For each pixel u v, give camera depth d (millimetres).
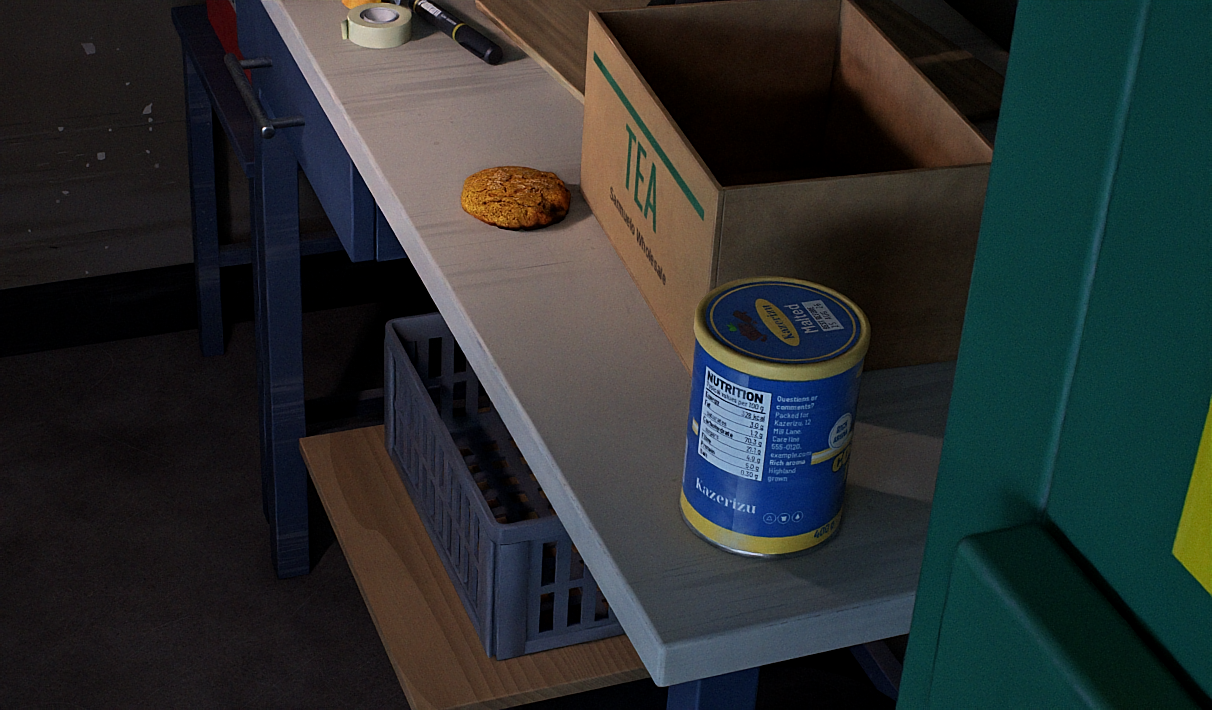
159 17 2704
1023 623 523
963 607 551
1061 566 541
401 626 2134
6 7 2622
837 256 1329
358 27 1773
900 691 664
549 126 1669
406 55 1770
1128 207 503
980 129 1707
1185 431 495
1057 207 534
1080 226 525
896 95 1475
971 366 589
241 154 2328
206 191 2773
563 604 2091
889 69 1481
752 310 1188
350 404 2552
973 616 546
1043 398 554
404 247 1547
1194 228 479
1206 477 488
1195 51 468
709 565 1204
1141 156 495
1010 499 579
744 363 1143
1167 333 496
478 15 1848
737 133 1586
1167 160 485
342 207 1762
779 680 1783
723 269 1308
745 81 1564
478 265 1479
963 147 1382
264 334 2341
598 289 1459
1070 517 550
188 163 2831
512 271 1474
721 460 1186
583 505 1247
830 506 1211
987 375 581
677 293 1374
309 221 2948
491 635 2082
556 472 1276
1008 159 553
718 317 1180
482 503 2037
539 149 1635
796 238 1312
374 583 2190
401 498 2317
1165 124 484
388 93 1706
